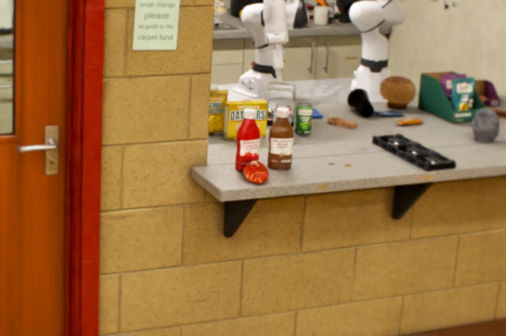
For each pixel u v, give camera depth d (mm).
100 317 4118
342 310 4504
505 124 4820
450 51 6190
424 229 4544
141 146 3996
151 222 4090
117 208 4027
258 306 4354
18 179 3960
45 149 3897
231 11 6766
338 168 4146
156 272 4153
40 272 4085
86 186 3936
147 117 3975
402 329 4643
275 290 4362
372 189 4399
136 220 4066
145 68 3923
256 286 4326
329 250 4407
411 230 4521
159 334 4228
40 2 3817
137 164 4010
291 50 6560
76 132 3909
